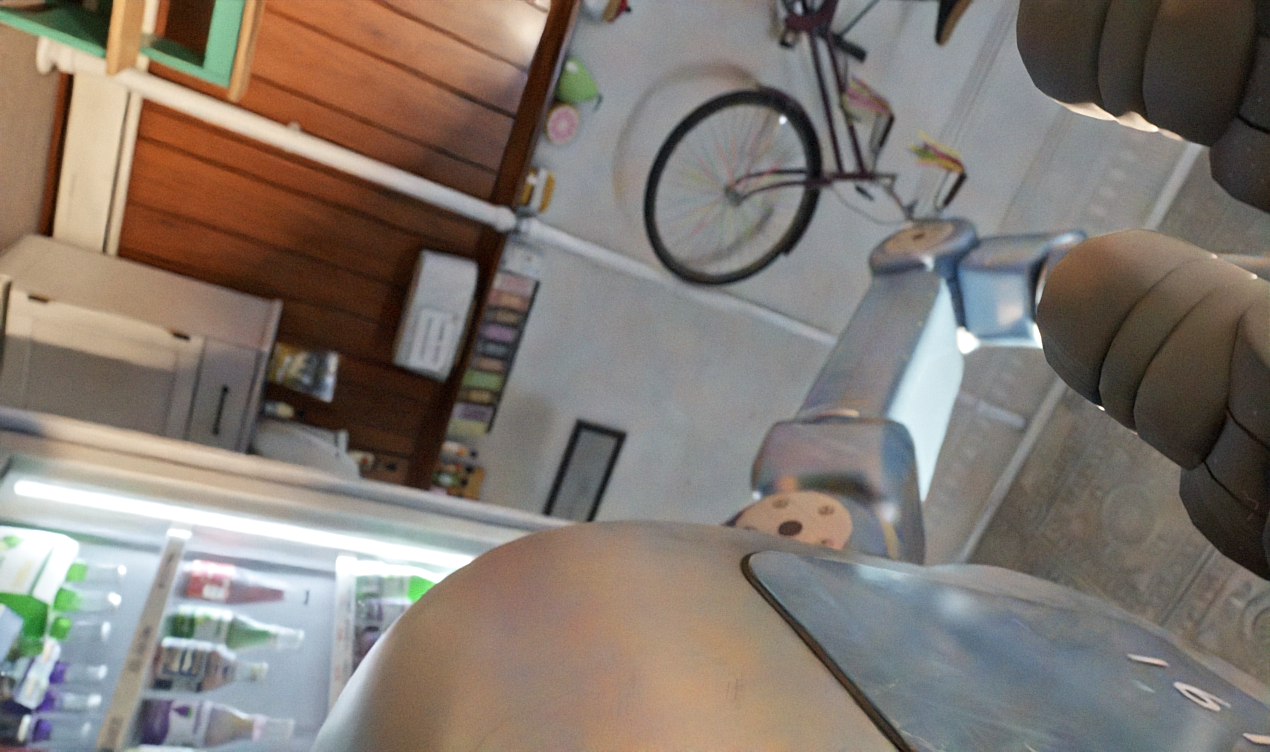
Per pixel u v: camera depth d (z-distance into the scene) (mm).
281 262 2579
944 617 201
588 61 2644
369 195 2578
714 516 3628
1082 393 95
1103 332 88
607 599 172
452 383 2866
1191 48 72
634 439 3318
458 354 2686
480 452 3116
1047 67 86
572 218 2846
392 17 2394
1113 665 216
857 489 461
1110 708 182
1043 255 677
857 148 2762
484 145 2627
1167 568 2896
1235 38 69
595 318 3035
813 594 186
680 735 134
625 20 2628
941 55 3040
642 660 152
